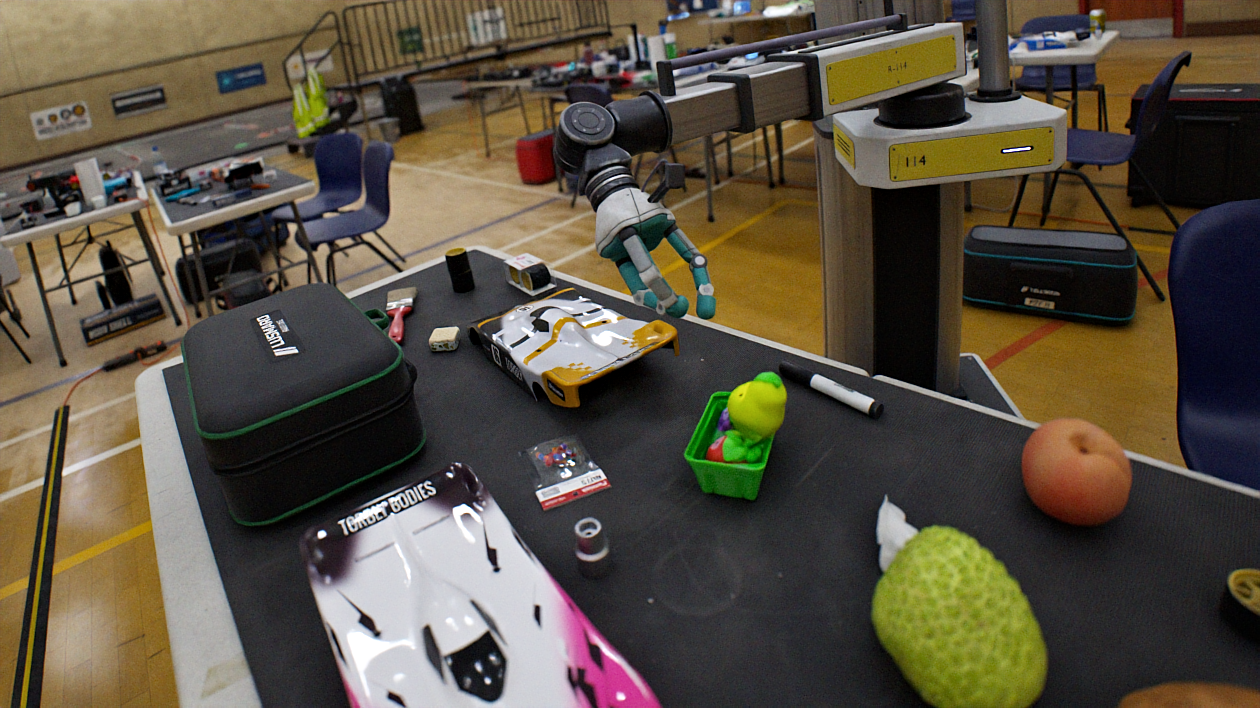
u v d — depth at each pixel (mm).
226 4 21576
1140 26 5935
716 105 807
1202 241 774
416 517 525
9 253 4518
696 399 707
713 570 469
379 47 22661
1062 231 1827
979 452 518
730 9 9882
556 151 788
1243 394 750
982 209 2698
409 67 21044
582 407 738
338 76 24284
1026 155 869
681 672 389
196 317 3208
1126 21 6030
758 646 396
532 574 449
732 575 460
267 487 583
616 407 725
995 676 295
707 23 9867
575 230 3591
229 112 21915
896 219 1168
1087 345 1612
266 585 524
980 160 891
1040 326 1758
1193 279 776
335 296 844
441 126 8688
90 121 19194
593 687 351
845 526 480
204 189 2757
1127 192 2384
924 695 315
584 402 748
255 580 531
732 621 420
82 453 2027
